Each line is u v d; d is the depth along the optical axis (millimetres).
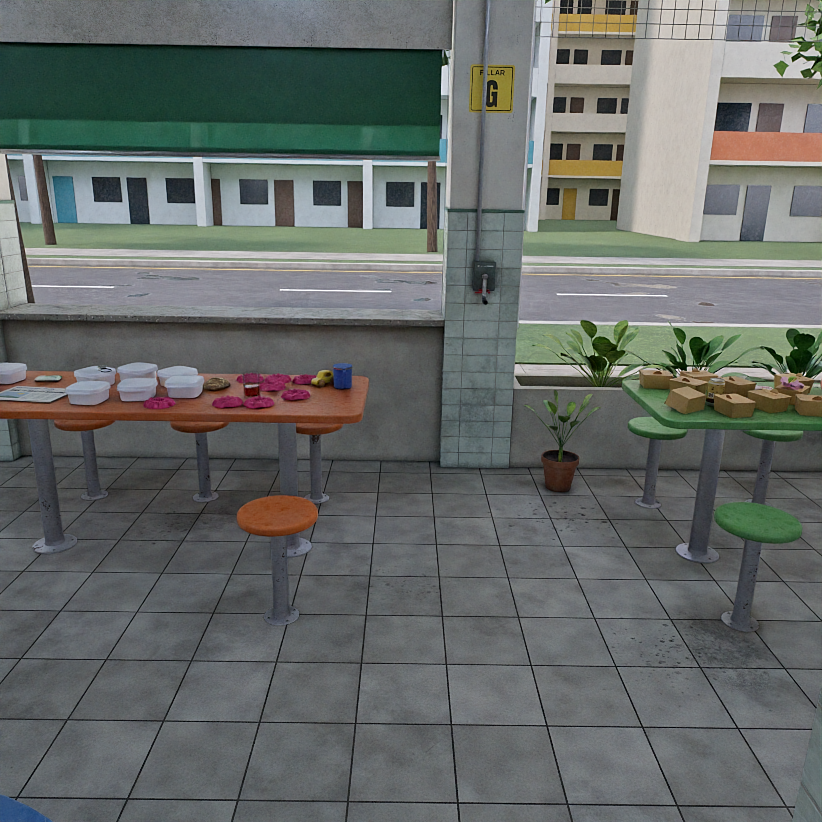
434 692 2379
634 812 1927
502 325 4080
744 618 2767
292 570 3130
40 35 3741
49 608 2818
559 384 4531
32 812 1002
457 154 3820
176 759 2081
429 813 1914
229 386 3198
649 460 3789
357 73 3822
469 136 3794
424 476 4195
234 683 2406
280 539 2671
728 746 2165
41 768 2041
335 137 3916
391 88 3844
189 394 2995
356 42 3751
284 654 2561
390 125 3898
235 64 3810
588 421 4266
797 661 2569
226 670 2471
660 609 2879
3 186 4183
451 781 2019
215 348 4218
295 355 4231
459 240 3942
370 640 2649
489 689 2397
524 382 4527
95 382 2960
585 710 2307
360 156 3933
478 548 3352
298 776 2028
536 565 3206
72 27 3730
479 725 2234
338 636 2670
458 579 3079
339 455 4414
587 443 4307
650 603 2921
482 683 2426
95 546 3312
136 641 2621
